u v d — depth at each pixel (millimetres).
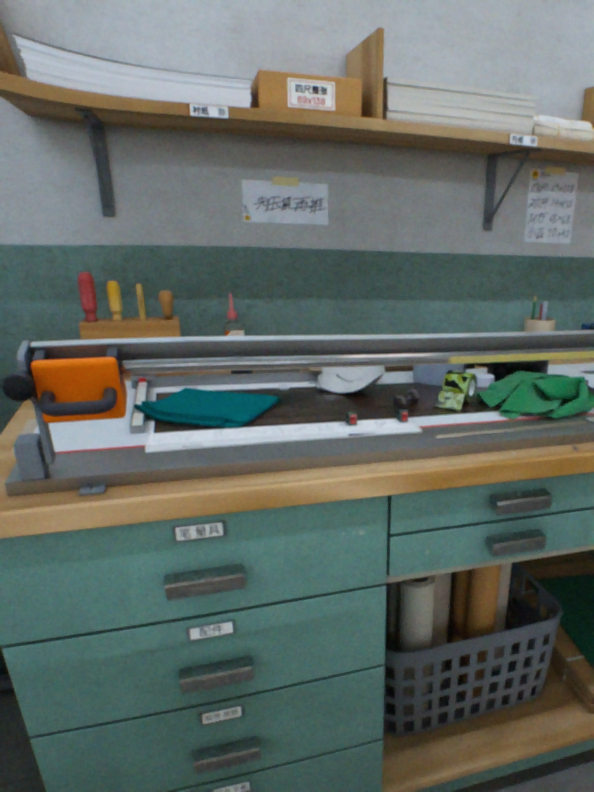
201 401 1073
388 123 1232
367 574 964
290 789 1085
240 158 1393
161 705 923
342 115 1217
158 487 811
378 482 889
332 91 1193
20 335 1369
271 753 1037
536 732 1417
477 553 1028
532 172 1648
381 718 1097
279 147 1413
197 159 1363
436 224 1612
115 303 1261
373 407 1131
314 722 1044
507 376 1317
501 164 1611
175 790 1000
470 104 1297
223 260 1464
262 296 1526
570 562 2134
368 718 1085
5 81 1007
